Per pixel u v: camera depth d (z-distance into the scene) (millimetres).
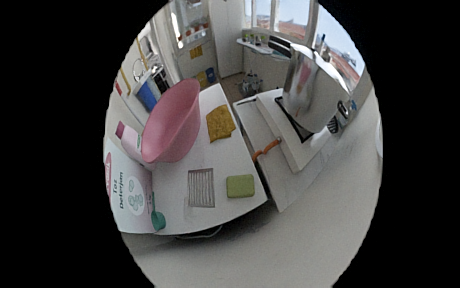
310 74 128
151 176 241
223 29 891
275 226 188
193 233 480
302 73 148
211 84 1825
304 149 261
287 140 274
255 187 239
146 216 129
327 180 171
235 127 303
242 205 223
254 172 254
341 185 91
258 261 92
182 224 193
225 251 163
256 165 714
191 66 1435
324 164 298
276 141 294
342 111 113
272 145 293
